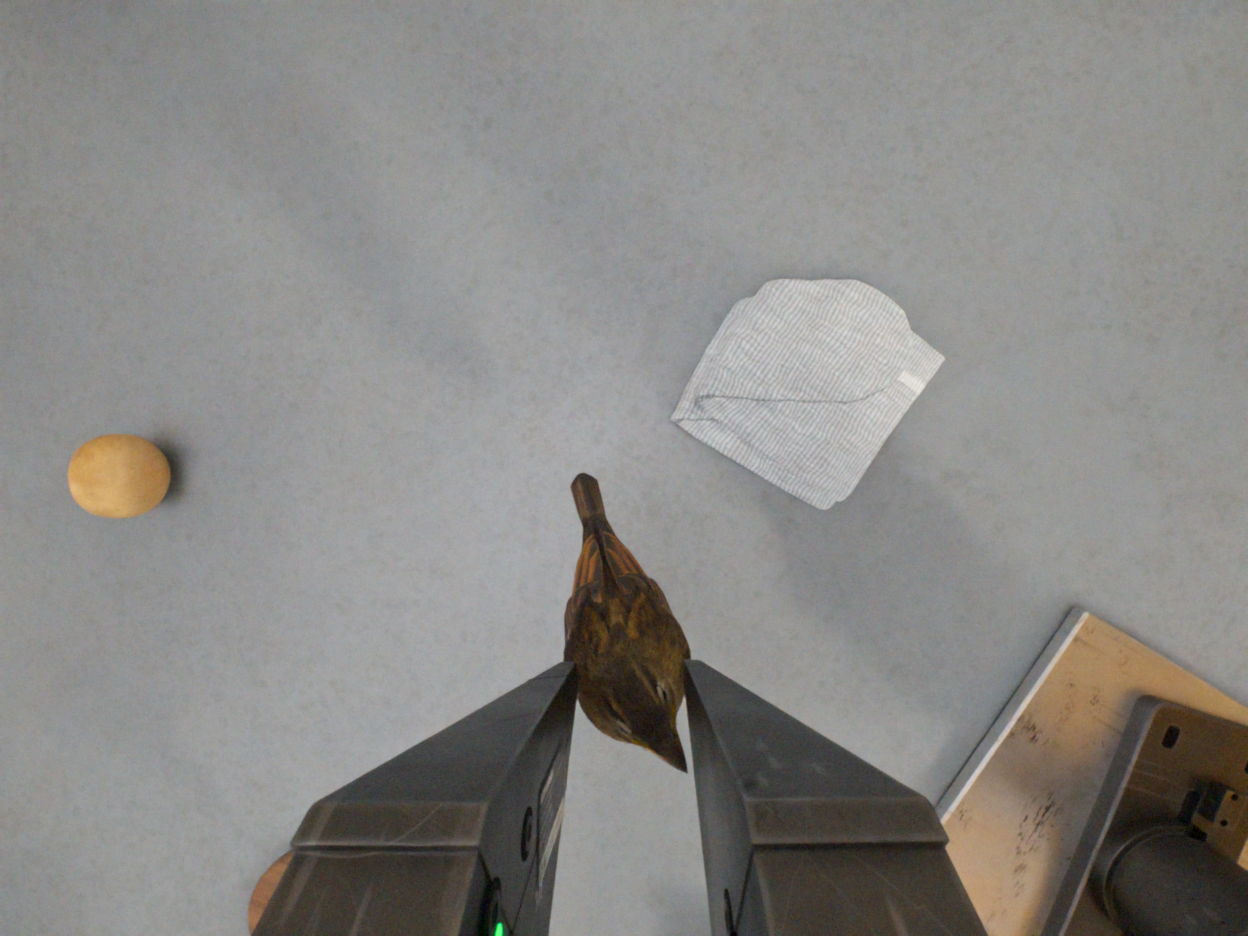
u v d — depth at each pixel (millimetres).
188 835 309
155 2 289
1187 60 255
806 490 270
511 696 114
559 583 288
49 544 307
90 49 293
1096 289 263
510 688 292
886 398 266
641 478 282
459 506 290
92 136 295
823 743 82
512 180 280
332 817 63
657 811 290
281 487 296
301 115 286
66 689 311
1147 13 256
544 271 281
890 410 267
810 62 268
